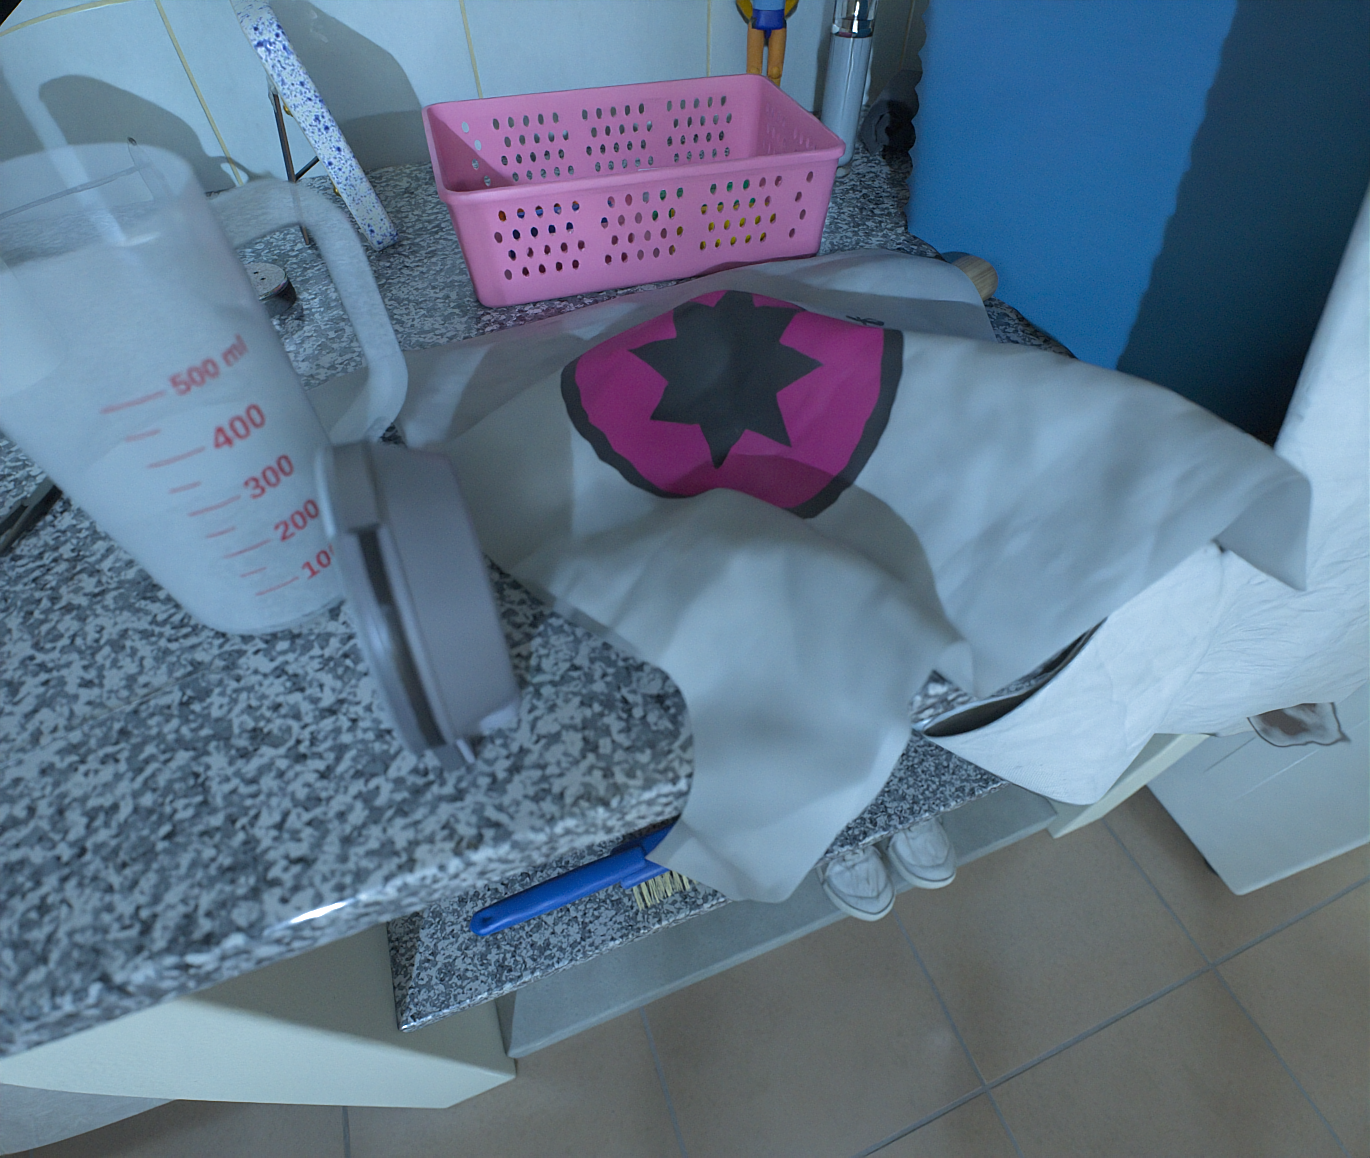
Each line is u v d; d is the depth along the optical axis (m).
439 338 0.401
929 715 0.278
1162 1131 0.872
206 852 0.219
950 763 0.696
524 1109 0.879
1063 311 0.387
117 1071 0.345
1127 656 0.286
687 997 0.961
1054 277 0.384
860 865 0.967
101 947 0.201
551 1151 0.853
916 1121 0.877
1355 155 0.240
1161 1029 0.942
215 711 0.250
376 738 0.245
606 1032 0.933
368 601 0.171
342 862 0.218
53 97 0.455
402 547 0.177
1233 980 0.980
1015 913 1.034
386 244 0.462
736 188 0.407
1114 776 0.364
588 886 0.553
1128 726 0.325
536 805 0.231
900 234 0.490
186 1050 0.358
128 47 0.452
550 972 0.584
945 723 0.338
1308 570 0.306
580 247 0.435
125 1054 0.331
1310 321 0.285
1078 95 0.329
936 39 0.396
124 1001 0.204
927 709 0.272
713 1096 0.891
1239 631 0.356
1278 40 0.248
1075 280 0.371
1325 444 0.245
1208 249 0.299
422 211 0.505
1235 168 0.278
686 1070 0.908
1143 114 0.304
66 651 0.265
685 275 0.443
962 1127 0.873
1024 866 1.077
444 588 0.182
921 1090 0.897
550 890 0.546
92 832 0.222
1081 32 0.316
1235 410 0.330
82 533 0.303
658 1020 0.943
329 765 0.238
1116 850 1.093
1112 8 0.299
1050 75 0.341
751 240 0.437
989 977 0.980
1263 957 0.998
